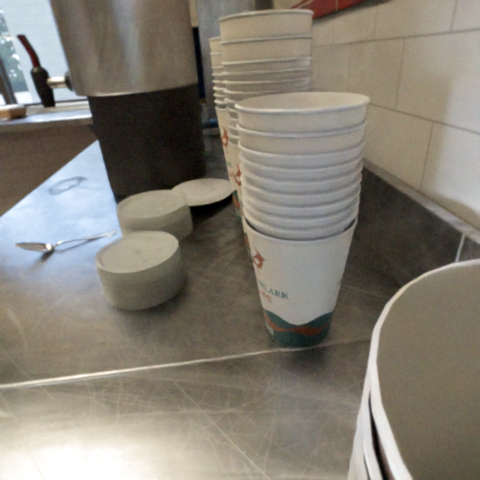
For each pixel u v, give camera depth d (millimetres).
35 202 677
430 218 302
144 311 358
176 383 275
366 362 282
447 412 102
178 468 217
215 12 936
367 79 458
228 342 312
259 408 251
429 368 92
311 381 269
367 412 63
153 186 671
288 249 238
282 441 228
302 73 312
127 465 220
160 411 254
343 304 348
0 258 480
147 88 588
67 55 586
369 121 467
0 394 275
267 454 221
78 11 529
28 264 460
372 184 408
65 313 363
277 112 194
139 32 548
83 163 928
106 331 334
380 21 408
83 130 1748
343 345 300
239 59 300
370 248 434
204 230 518
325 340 306
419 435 102
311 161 206
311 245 233
